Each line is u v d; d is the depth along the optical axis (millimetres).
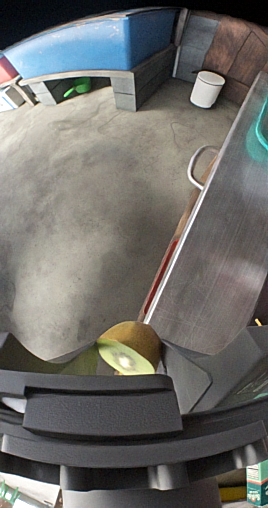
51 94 510
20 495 1769
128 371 153
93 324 1061
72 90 553
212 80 464
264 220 196
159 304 215
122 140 803
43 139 737
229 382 55
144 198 909
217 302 218
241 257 207
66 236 931
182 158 855
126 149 822
